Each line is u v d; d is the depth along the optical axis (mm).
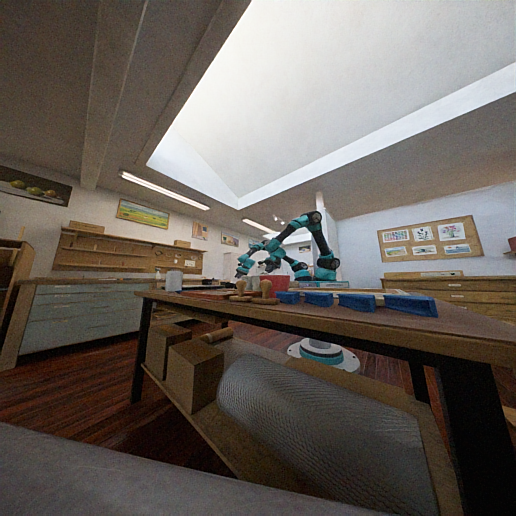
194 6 762
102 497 56
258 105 1714
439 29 1109
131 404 782
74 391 881
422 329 169
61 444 76
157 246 2661
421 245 2002
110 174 1949
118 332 1567
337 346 1209
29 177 1725
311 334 282
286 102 1639
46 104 1178
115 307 1574
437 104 1362
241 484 62
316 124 1743
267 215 3204
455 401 170
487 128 1389
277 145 2027
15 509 53
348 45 1252
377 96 1455
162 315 2099
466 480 159
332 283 1110
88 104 1099
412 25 1119
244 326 2119
